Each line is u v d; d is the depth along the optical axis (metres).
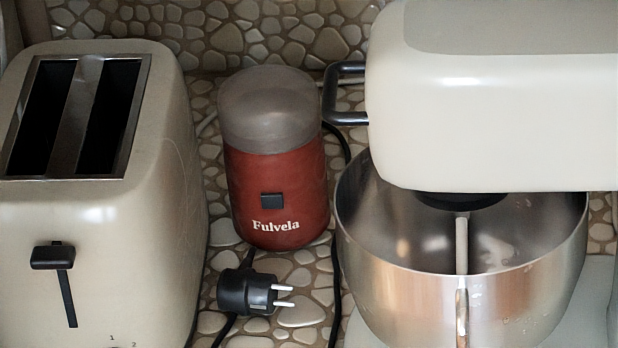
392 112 1.235
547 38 1.227
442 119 1.231
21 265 1.384
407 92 1.222
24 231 1.365
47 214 1.358
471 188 1.275
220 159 1.713
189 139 1.513
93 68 1.494
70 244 1.371
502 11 1.255
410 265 1.474
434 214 1.475
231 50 1.809
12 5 1.743
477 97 1.219
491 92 1.216
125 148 1.406
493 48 1.219
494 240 1.482
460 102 1.221
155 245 1.398
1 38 1.480
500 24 1.242
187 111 1.512
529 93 1.217
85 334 1.430
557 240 1.439
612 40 1.224
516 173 1.263
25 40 1.814
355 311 1.496
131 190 1.366
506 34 1.232
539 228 1.454
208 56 1.815
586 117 1.229
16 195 1.363
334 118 1.259
